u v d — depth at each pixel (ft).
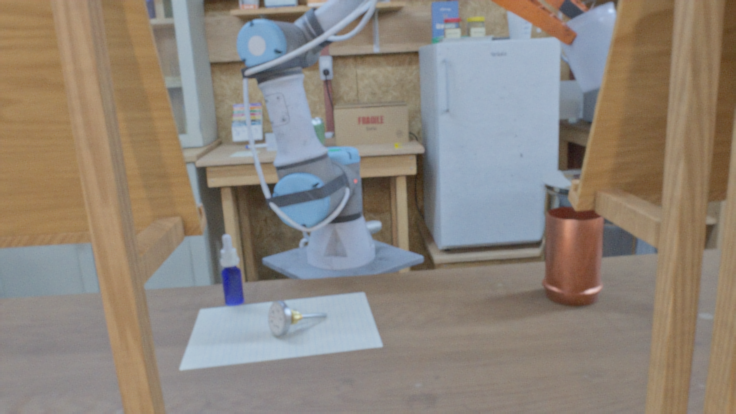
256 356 2.182
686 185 1.144
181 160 1.410
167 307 2.685
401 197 7.527
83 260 7.462
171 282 7.627
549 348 2.124
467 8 8.796
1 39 1.201
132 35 1.219
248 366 2.112
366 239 3.388
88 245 7.417
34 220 1.483
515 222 7.509
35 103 1.293
